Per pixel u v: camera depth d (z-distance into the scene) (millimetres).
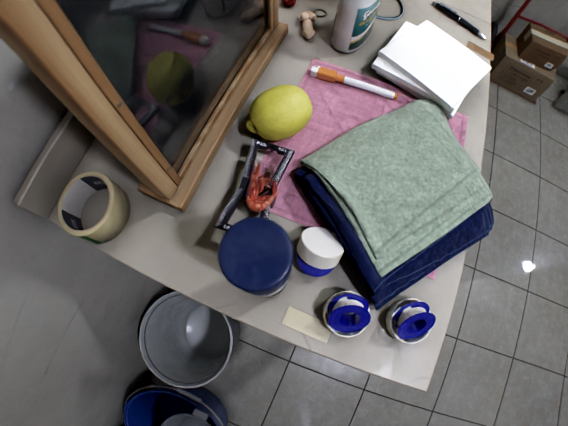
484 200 393
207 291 383
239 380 1140
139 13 232
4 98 285
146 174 318
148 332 878
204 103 428
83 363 655
